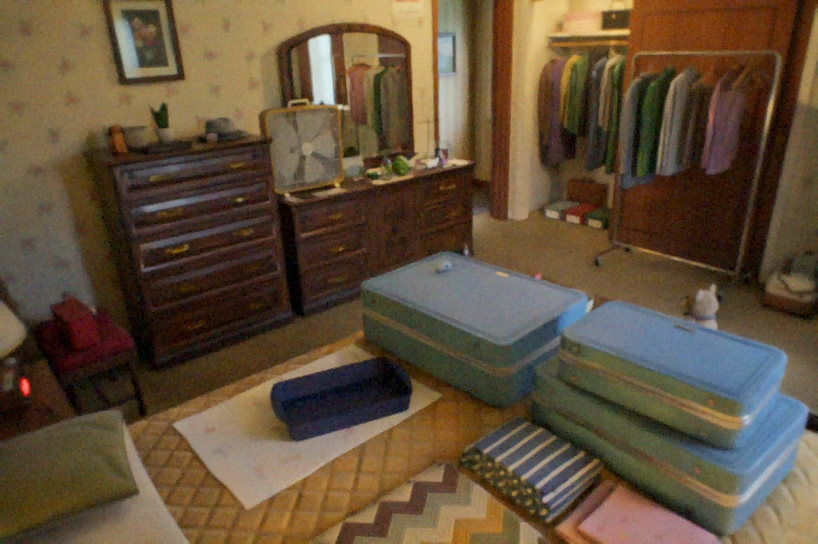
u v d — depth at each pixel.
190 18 3.345
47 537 1.228
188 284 3.273
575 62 5.079
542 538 1.327
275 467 1.615
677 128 3.862
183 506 1.494
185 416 1.859
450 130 6.616
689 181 4.359
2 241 3.040
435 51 4.577
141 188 2.975
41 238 3.154
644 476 1.462
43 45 2.927
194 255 3.261
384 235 4.140
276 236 3.563
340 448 1.679
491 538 1.334
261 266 3.553
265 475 1.586
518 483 1.445
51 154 3.078
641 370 1.439
